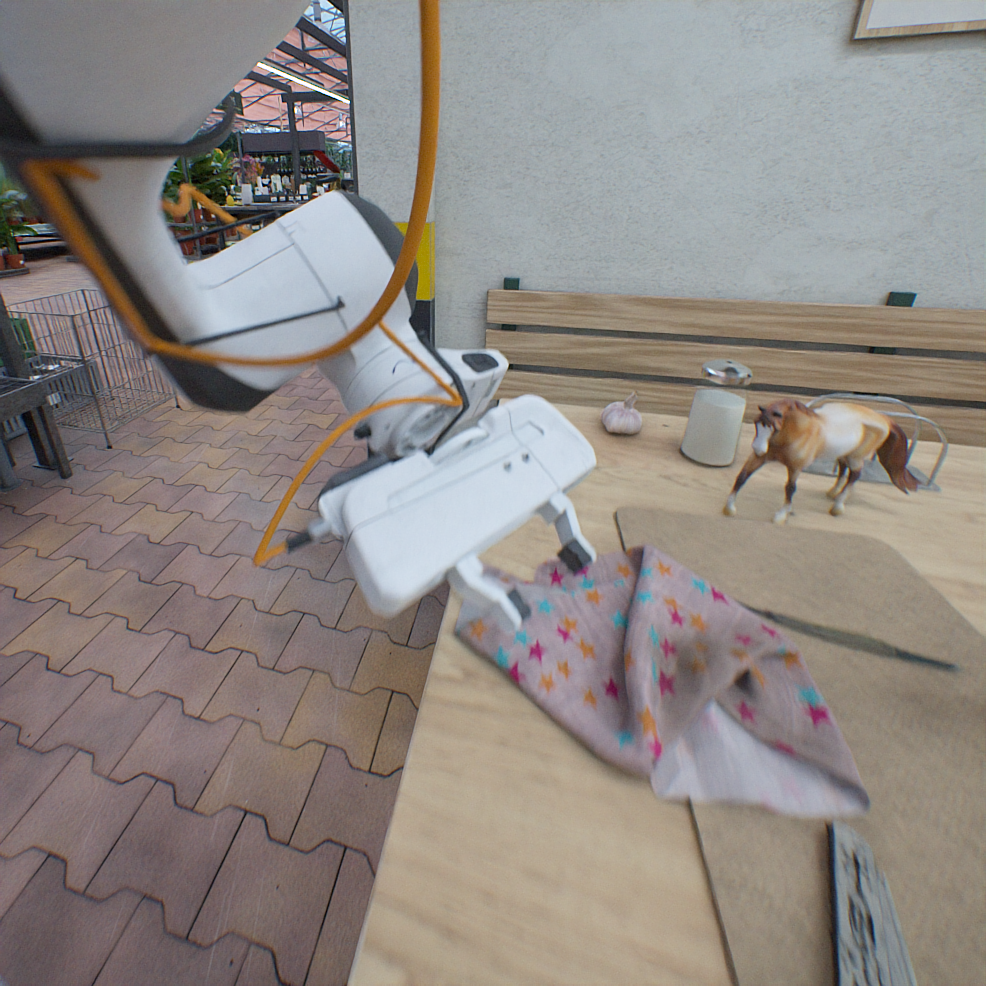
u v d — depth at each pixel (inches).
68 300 193.81
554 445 13.81
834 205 38.80
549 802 10.74
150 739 38.28
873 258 39.39
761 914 8.93
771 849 9.81
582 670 13.21
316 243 11.06
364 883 30.22
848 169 37.74
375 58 41.67
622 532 18.83
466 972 8.43
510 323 48.10
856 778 10.55
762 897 9.15
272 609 50.03
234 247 11.45
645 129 40.32
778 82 36.95
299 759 36.83
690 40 37.43
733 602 14.81
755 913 8.95
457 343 51.82
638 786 11.01
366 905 29.29
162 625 48.32
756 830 10.10
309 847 31.90
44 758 37.07
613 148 41.42
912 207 37.55
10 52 4.68
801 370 42.50
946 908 8.98
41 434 74.03
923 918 8.86
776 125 37.93
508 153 43.74
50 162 5.37
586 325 46.19
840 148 37.40
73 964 27.17
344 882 30.27
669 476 22.74
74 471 75.12
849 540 18.28
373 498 11.22
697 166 40.29
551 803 10.72
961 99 34.62
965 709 12.37
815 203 39.08
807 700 12.42
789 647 13.26
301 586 52.89
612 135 41.10
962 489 21.55
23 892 29.98
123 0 4.41
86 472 74.81
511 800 10.78
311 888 30.02
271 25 5.28
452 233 47.69
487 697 12.97
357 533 10.58
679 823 10.36
